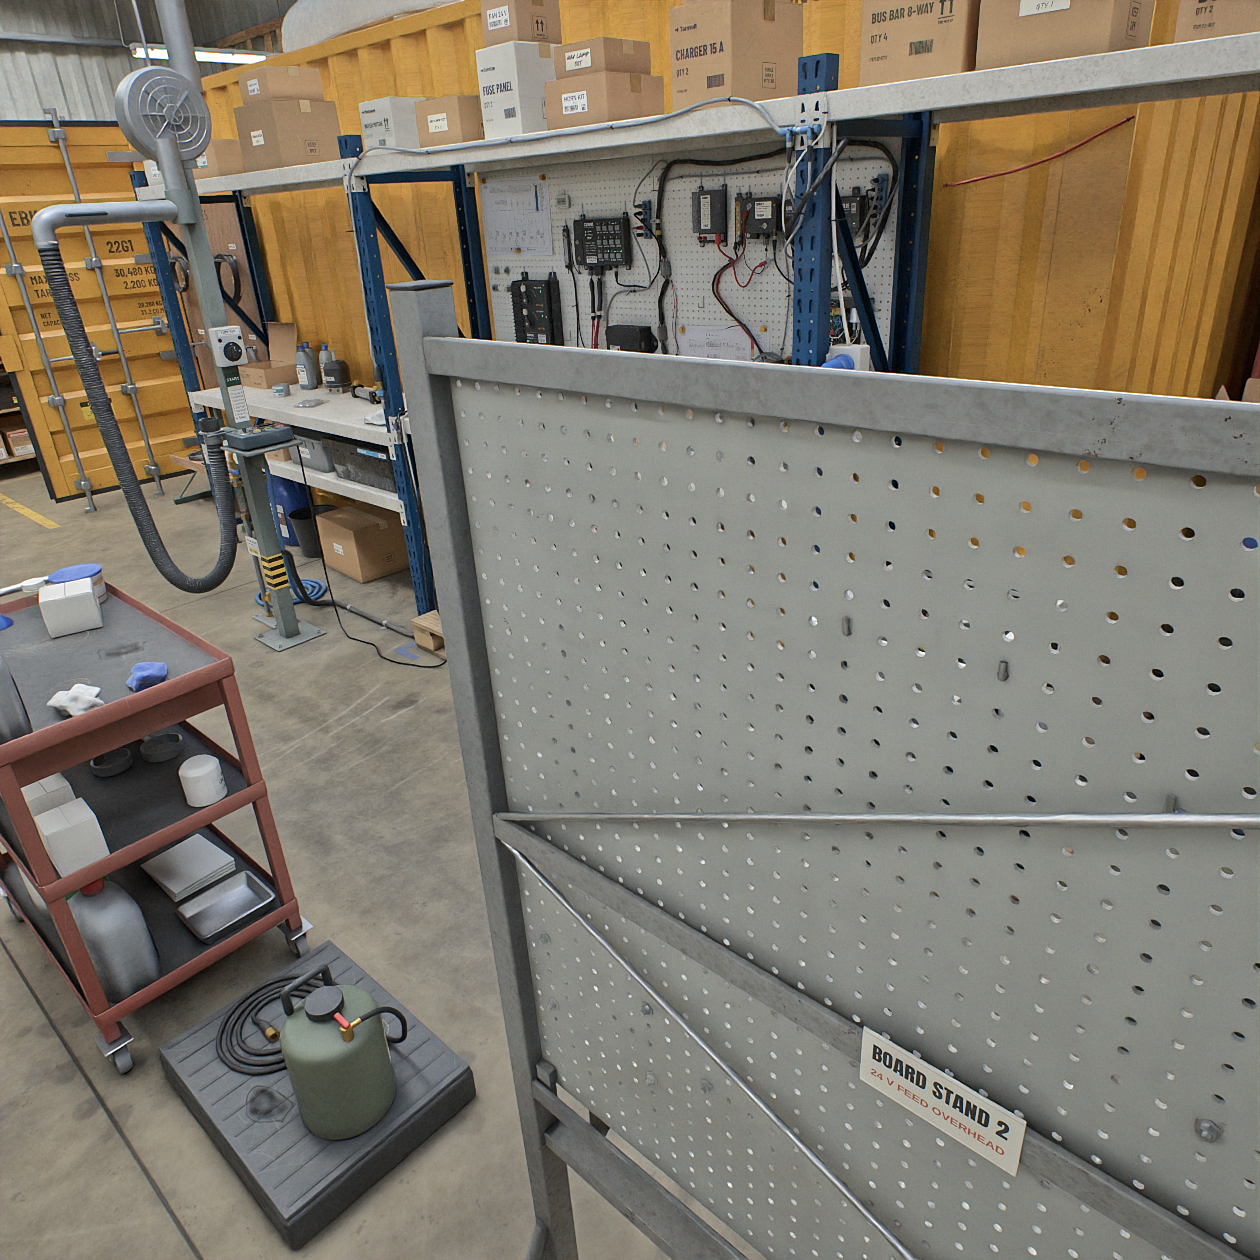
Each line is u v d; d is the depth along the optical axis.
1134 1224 0.572
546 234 3.733
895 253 2.718
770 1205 0.893
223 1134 1.873
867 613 0.573
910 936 0.643
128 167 6.018
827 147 2.213
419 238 4.445
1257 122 3.203
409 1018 2.115
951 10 1.976
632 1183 1.119
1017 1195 0.660
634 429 0.655
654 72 3.277
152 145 3.380
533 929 1.033
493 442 0.772
